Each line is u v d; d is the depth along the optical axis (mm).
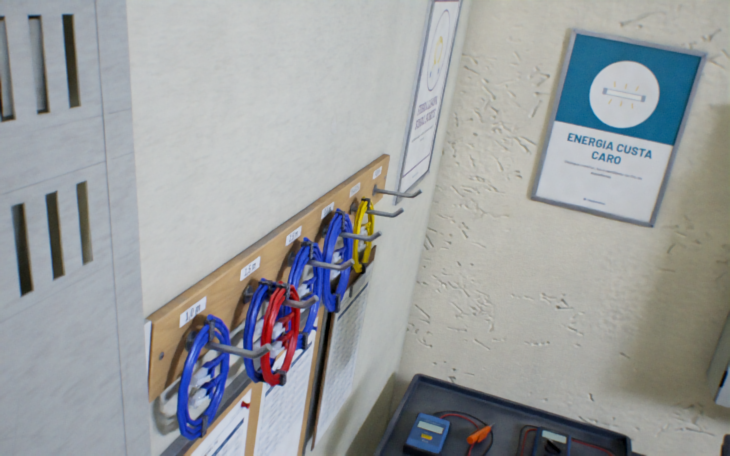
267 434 1098
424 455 1785
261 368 842
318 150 1032
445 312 2184
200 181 717
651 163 1890
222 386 804
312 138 996
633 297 2010
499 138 1989
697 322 1980
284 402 1141
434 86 1678
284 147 906
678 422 2077
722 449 1129
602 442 1990
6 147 404
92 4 456
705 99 1817
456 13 1711
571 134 1926
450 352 2217
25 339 439
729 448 1110
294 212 1001
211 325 735
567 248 2023
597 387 2116
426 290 2181
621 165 1913
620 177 1922
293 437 1244
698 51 1782
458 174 2051
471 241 2097
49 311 456
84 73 458
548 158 1961
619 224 1964
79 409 498
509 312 2126
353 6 1022
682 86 1817
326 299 1081
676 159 1876
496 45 1922
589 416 2149
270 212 916
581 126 1913
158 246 671
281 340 873
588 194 1959
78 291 481
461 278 2138
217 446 910
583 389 2130
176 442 806
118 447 550
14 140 409
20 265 498
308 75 923
